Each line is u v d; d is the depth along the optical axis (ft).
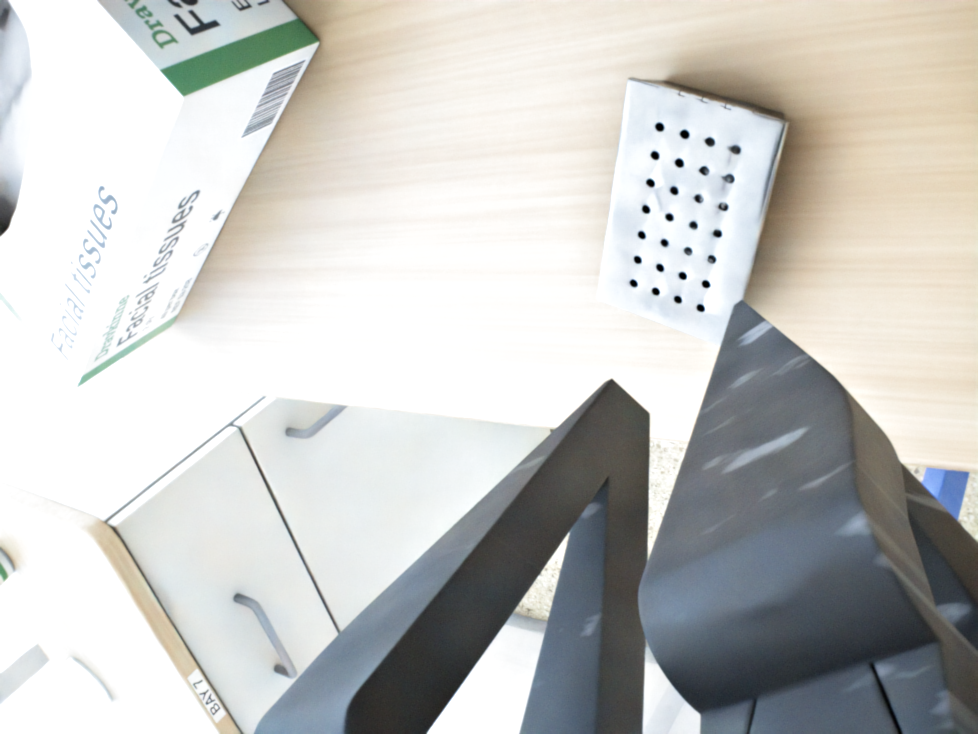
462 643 0.334
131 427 3.132
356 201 0.766
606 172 0.616
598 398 0.456
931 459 0.596
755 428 0.260
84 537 2.511
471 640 0.338
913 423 0.589
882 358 0.576
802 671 0.191
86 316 0.841
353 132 0.724
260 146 0.781
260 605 2.909
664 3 0.528
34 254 0.836
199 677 2.792
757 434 0.254
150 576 2.668
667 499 4.691
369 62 0.676
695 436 0.294
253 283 0.913
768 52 0.510
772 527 0.198
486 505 0.403
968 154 0.478
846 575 0.180
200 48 0.617
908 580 0.179
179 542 2.752
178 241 0.821
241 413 3.001
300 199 0.804
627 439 0.459
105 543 2.502
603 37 0.562
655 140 0.541
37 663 3.893
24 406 3.620
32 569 3.084
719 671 0.201
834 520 0.185
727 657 0.198
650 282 0.601
